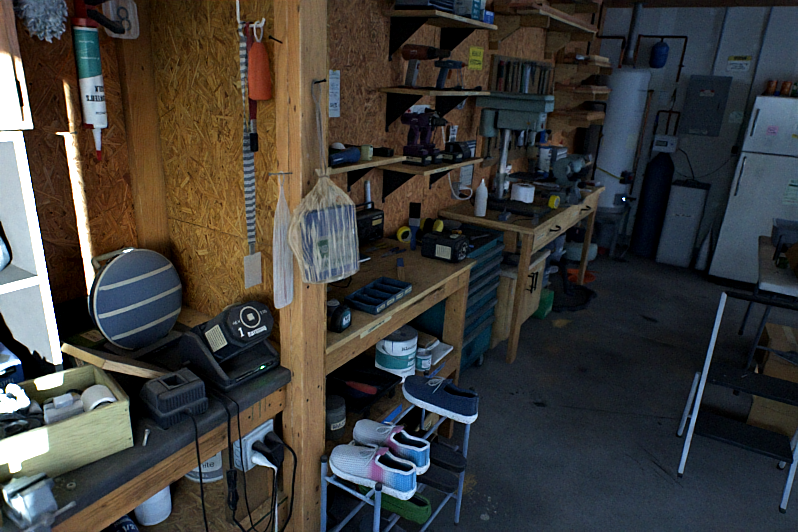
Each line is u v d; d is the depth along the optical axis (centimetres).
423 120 261.4
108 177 154.9
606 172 543.7
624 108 525.4
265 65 118.7
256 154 142.2
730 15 507.3
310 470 155.8
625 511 228.2
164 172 165.2
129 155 157.7
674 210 536.9
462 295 241.5
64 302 151.8
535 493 235.3
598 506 230.0
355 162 217.9
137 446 112.0
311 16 115.4
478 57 335.6
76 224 150.3
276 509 141.0
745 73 512.6
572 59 448.5
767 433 247.2
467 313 287.9
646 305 445.4
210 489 159.7
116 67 149.8
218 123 146.9
